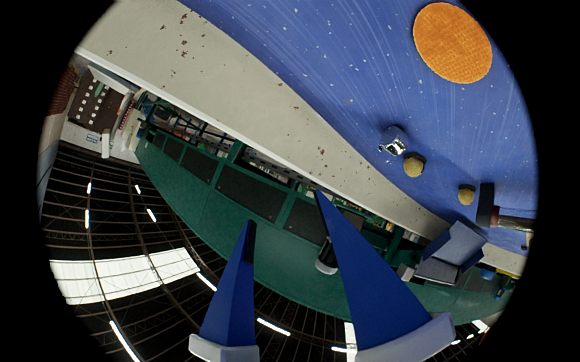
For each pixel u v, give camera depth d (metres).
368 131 0.241
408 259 0.452
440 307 0.378
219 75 0.157
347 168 0.367
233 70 0.163
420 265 0.370
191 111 0.165
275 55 0.150
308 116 0.267
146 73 0.088
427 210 0.451
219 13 0.077
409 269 0.356
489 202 0.075
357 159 0.366
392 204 0.458
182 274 8.334
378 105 0.164
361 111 0.198
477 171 0.100
